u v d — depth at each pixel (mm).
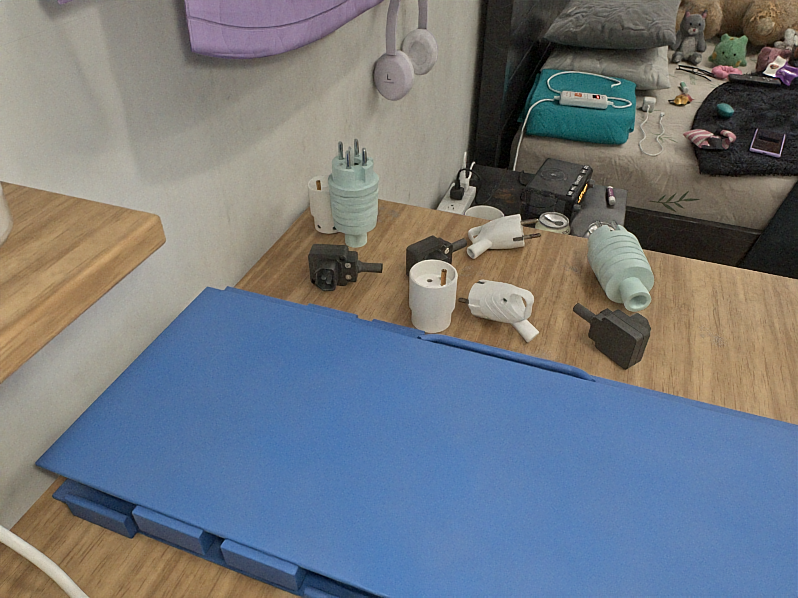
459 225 710
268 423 428
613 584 338
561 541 359
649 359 537
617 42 1804
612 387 457
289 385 457
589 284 623
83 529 405
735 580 340
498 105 1531
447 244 622
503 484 390
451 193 1363
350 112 838
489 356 483
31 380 415
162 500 379
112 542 398
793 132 1628
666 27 1748
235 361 476
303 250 668
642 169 1571
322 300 600
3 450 404
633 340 505
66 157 402
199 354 482
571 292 612
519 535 362
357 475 395
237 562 362
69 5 377
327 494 384
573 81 1779
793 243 1488
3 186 286
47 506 418
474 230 687
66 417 454
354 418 432
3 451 404
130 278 489
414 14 997
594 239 623
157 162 490
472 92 1541
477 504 379
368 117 905
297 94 685
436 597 333
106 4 404
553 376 466
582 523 368
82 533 403
